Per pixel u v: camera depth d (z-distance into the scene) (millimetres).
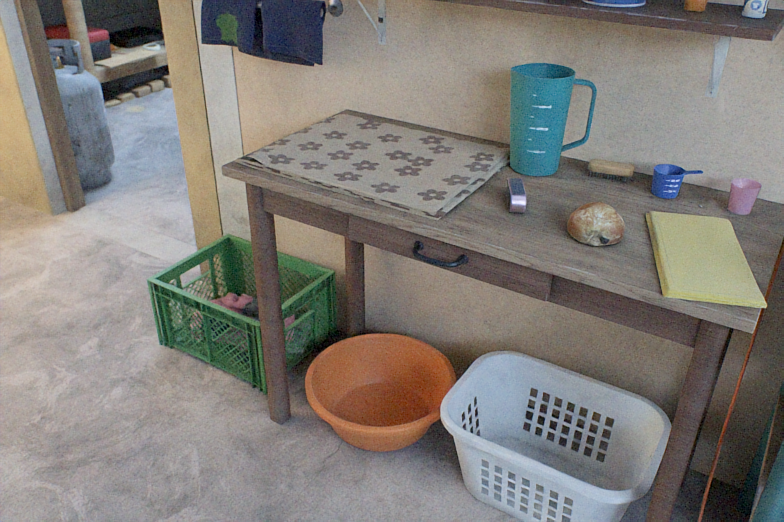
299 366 2190
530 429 1890
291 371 2168
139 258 2759
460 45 1674
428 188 1451
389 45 1779
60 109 2926
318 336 2262
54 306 2464
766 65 1347
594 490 1456
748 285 1140
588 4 1319
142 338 2308
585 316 1812
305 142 1679
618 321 1244
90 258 2755
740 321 1081
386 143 1679
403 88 1812
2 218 3046
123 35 4893
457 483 1789
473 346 2066
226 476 1802
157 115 4247
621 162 1584
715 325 1143
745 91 1386
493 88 1675
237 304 2324
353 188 1441
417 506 1725
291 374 2156
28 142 2913
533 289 1288
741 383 1659
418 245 1379
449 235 1313
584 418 1793
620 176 1520
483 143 1713
